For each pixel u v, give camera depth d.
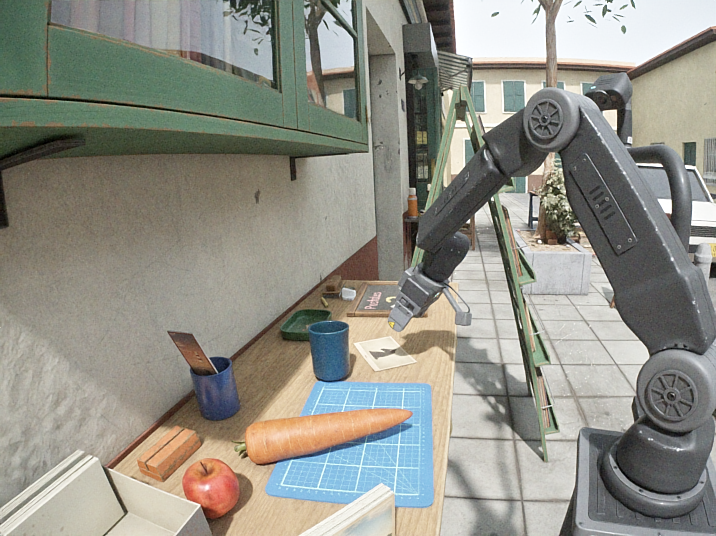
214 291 0.778
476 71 17.221
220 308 0.800
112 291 0.515
